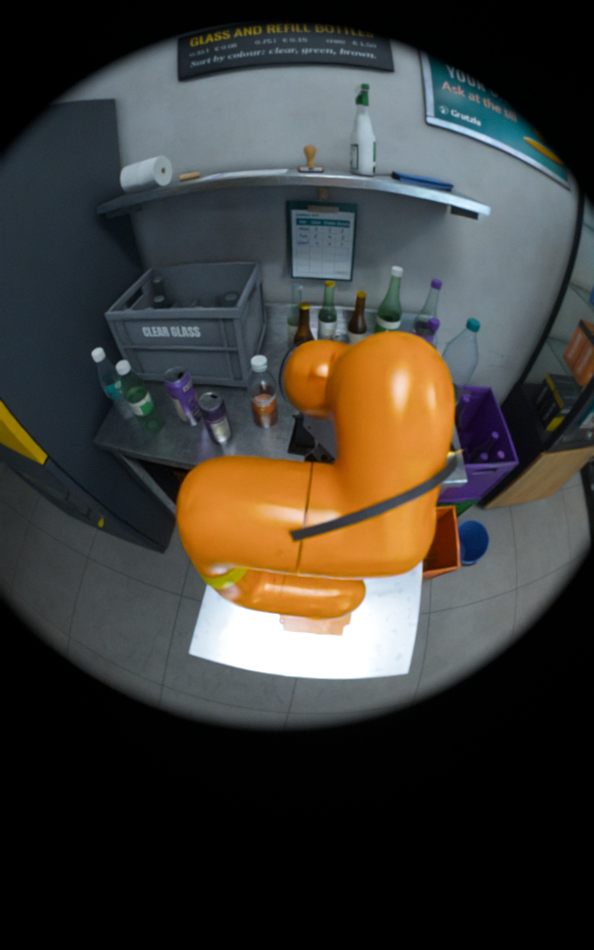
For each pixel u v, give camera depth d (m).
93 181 0.579
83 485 0.699
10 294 0.416
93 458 0.759
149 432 0.749
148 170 0.578
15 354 0.458
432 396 0.138
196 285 0.953
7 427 0.437
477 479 0.892
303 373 0.272
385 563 0.134
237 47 0.373
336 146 0.625
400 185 0.501
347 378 0.159
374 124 0.550
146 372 0.873
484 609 0.817
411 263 0.845
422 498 0.134
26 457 0.564
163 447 0.714
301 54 0.389
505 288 0.808
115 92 0.463
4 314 0.409
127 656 0.738
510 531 1.110
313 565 0.140
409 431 0.135
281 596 0.258
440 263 0.819
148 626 0.907
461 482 0.596
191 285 0.954
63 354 0.627
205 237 0.887
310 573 0.145
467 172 0.575
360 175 0.562
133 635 0.849
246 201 0.786
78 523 1.285
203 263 0.900
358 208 0.754
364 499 0.139
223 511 0.151
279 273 0.954
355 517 0.135
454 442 0.677
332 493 0.153
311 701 0.616
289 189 0.744
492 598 0.849
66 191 0.493
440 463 0.137
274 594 0.259
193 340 0.759
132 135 0.612
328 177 0.522
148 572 1.135
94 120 0.452
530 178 0.487
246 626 0.412
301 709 0.576
